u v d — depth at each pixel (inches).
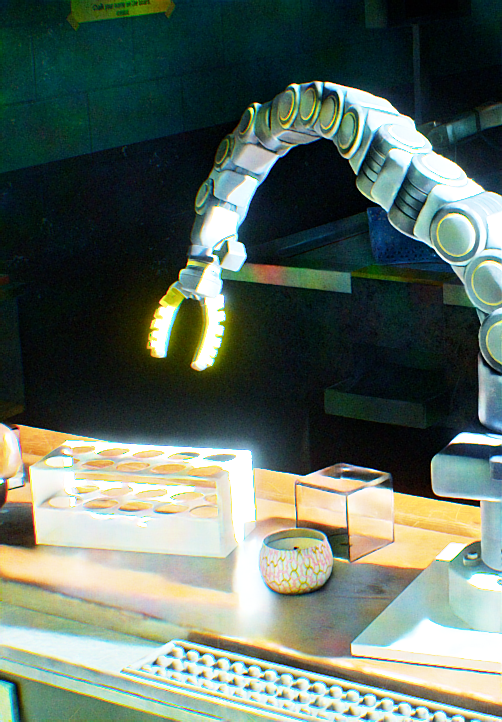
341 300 185.31
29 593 76.96
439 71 260.89
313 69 235.04
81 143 199.63
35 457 94.03
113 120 203.69
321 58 236.27
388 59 249.51
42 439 94.51
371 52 245.85
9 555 80.50
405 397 182.64
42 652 71.10
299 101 77.78
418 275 181.44
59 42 194.96
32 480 81.03
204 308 83.70
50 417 199.78
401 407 178.44
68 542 81.35
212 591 76.08
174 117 212.63
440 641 69.30
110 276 205.97
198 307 220.04
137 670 69.66
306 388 190.04
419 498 83.88
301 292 187.66
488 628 69.93
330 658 69.40
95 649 72.98
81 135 199.50
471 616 70.37
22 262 193.70
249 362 193.16
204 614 73.74
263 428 233.67
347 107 73.63
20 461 80.78
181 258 216.39
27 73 191.35
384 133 70.76
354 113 72.62
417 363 187.07
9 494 88.47
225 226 83.79
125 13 203.38
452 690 66.60
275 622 72.82
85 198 201.11
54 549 81.14
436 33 259.19
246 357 193.22
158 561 79.51
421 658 68.51
